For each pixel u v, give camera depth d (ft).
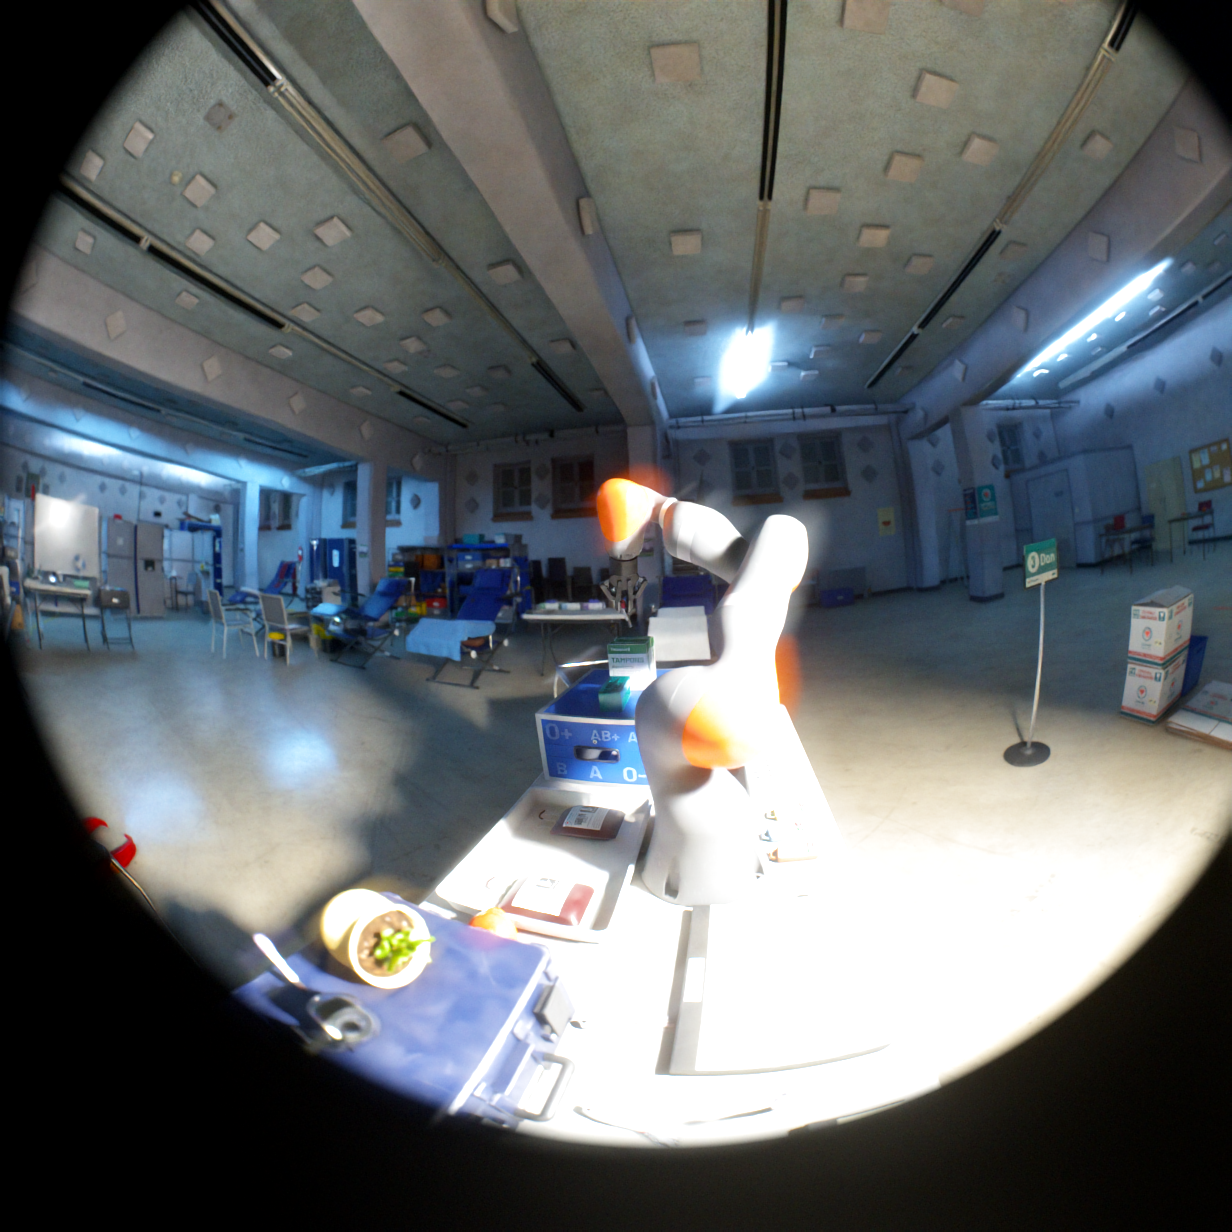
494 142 5.377
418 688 11.846
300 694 8.899
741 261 12.946
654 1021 0.634
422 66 3.403
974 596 18.386
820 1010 0.554
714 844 1.669
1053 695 5.929
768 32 4.481
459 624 12.825
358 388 18.833
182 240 5.351
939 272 12.532
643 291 14.565
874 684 10.486
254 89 2.873
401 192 7.998
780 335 18.308
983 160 6.660
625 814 2.526
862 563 27.733
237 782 3.460
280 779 4.284
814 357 20.074
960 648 11.613
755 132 7.583
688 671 2.094
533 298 14.281
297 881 2.067
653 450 20.909
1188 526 11.354
